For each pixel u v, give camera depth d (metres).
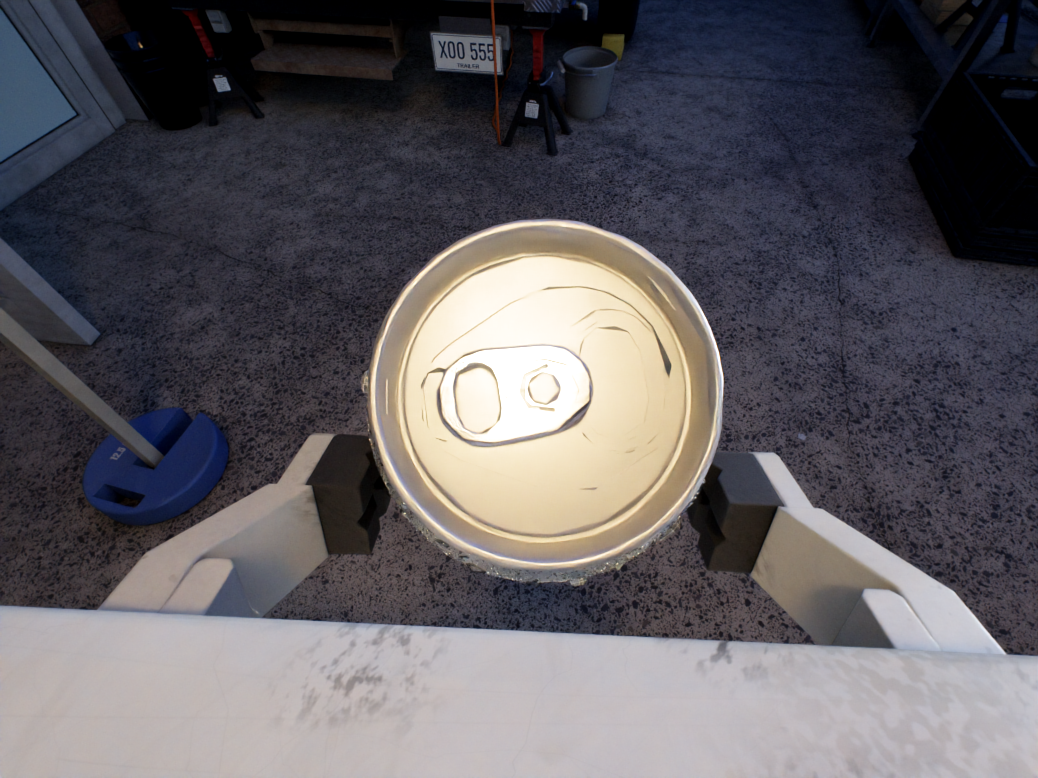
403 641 0.053
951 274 1.427
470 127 2.027
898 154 1.824
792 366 1.237
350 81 2.327
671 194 1.703
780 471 0.093
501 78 2.307
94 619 0.054
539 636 0.055
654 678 0.050
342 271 1.499
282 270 1.508
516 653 0.052
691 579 0.935
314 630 0.054
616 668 0.051
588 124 2.019
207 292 1.456
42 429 1.176
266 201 1.737
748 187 1.718
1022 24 1.982
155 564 0.069
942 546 0.961
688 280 1.438
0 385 1.261
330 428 1.159
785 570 0.086
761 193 1.694
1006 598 0.901
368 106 2.165
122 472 1.022
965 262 1.456
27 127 1.805
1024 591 0.908
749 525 0.087
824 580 0.079
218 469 1.068
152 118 2.145
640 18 2.738
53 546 1.003
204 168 1.882
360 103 2.185
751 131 1.953
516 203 1.693
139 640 0.052
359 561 0.970
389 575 0.952
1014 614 0.885
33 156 1.810
